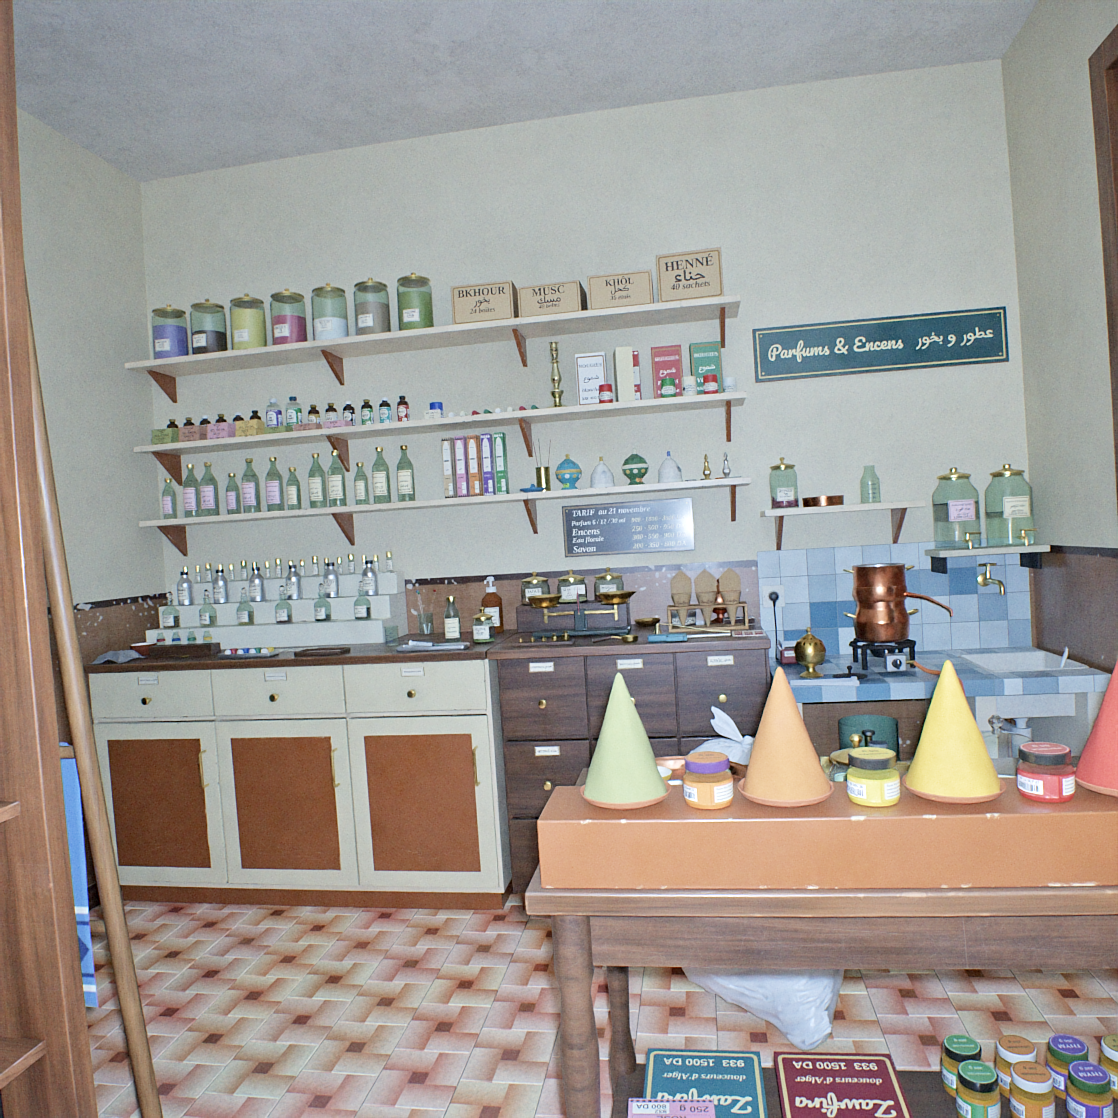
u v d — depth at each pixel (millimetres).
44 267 2812
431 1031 2031
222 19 2354
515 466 3141
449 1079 1840
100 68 2540
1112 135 2124
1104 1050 1349
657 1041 1935
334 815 2707
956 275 2863
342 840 2710
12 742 1129
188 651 2917
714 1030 1964
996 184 2830
